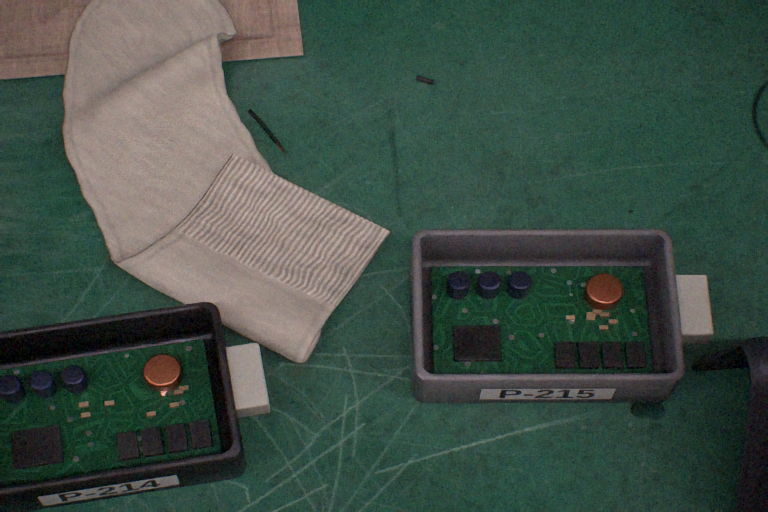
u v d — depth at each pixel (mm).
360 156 563
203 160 558
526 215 552
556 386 501
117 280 539
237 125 566
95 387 512
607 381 497
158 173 556
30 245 545
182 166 557
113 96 557
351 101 574
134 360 516
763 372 454
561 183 559
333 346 528
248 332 519
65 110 569
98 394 510
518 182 559
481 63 583
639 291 530
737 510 484
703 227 551
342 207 553
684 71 582
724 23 592
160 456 501
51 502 491
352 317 533
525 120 571
